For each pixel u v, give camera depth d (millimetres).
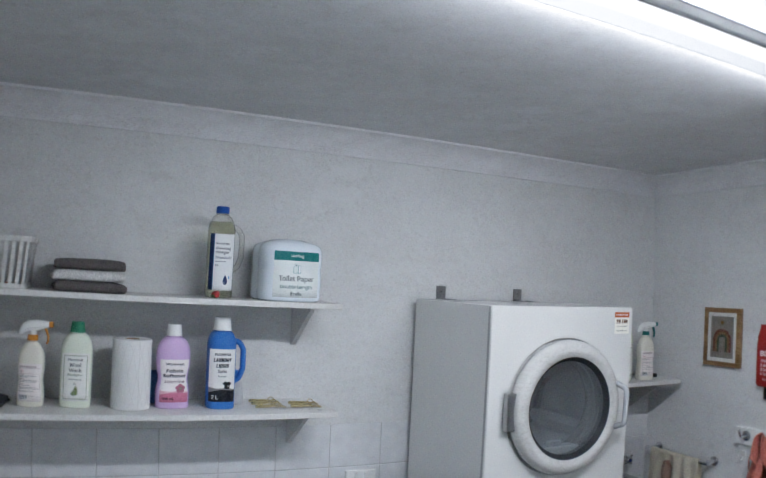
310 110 2166
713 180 2790
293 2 1296
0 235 1743
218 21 1407
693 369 2823
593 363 2167
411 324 2536
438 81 1786
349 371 2418
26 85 1929
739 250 2663
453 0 1254
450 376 2244
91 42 1548
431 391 2351
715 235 2785
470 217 2676
